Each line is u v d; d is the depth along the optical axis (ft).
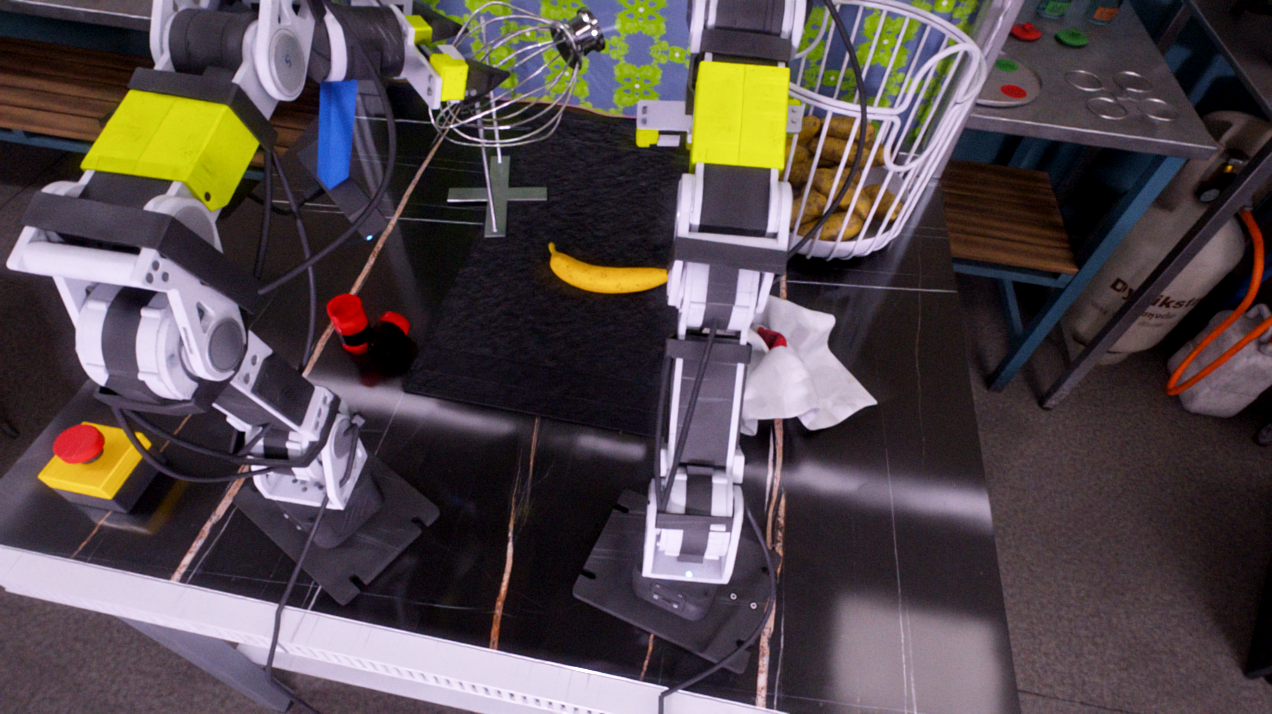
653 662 2.105
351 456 2.085
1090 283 6.037
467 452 2.536
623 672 2.083
